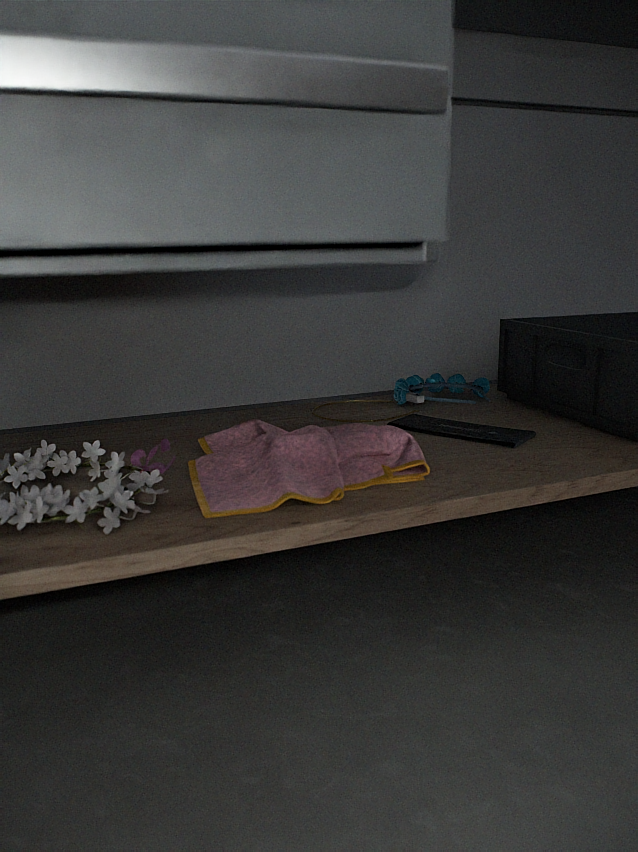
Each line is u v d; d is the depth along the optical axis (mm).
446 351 1343
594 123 1357
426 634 865
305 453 785
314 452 782
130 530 652
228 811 600
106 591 982
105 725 709
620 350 901
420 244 491
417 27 436
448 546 1109
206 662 814
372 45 428
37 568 578
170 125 396
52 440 950
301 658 819
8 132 367
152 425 1019
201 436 959
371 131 440
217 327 1172
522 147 1310
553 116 1320
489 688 759
